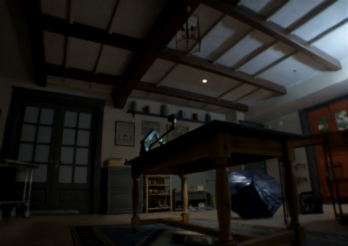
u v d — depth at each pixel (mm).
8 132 3821
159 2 2680
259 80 4618
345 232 1707
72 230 2267
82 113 4750
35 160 4060
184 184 2681
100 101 4854
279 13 2864
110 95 5042
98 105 4813
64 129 4479
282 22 3031
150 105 5488
